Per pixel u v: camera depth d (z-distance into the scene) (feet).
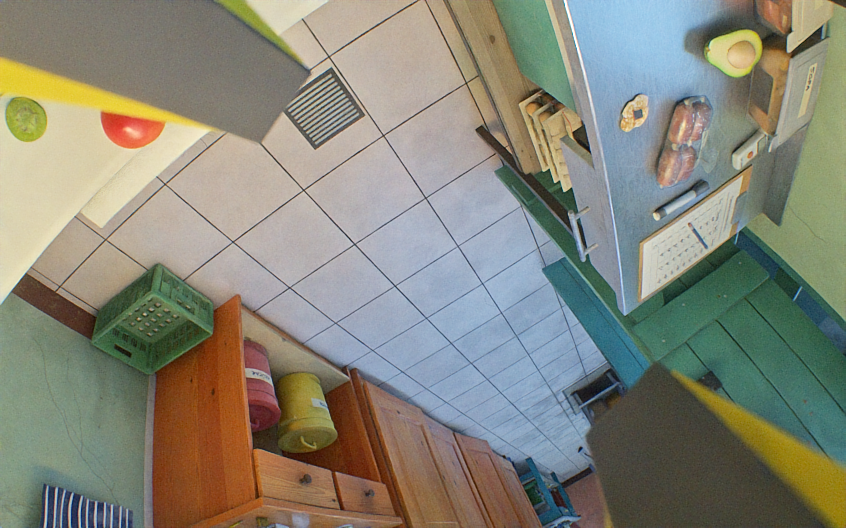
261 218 4.681
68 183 1.090
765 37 1.630
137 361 4.821
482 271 6.607
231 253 4.840
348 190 4.842
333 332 6.392
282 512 3.493
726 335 2.949
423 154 4.859
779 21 1.370
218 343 4.863
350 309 6.175
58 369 3.725
